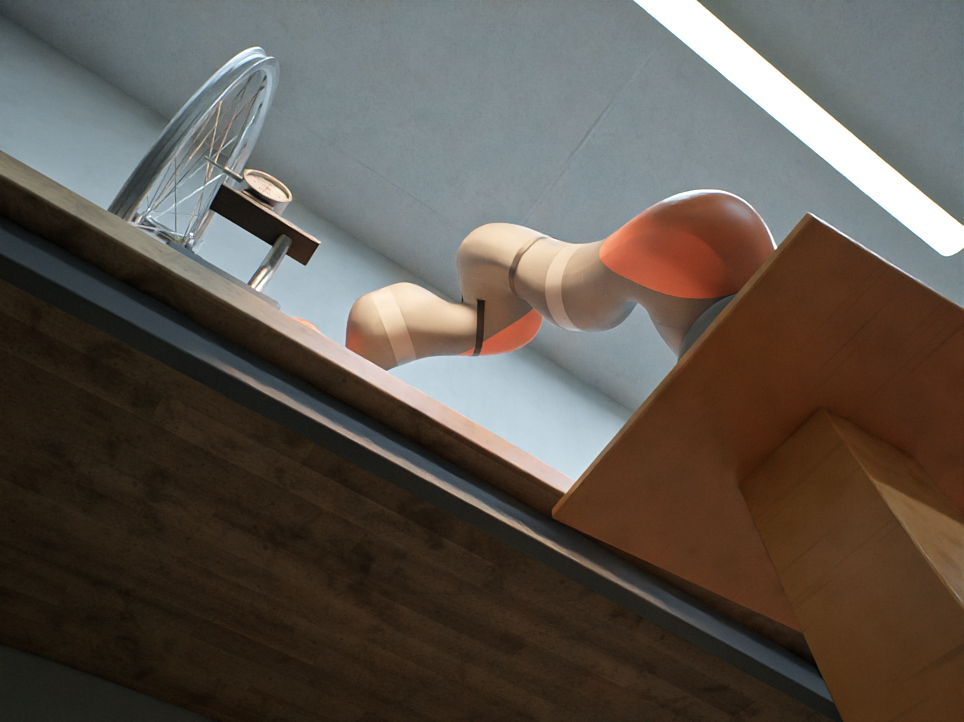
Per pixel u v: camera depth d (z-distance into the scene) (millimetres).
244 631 924
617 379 2756
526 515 783
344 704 997
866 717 427
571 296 1034
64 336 705
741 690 958
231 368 672
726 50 2071
